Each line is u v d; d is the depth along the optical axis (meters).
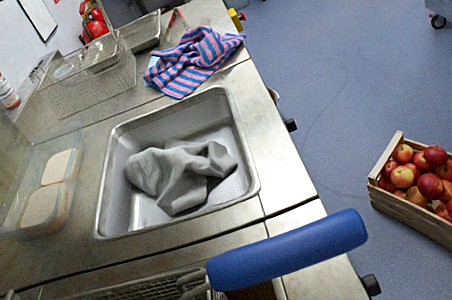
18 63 1.286
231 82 0.783
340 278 0.310
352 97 1.678
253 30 2.869
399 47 1.816
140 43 1.136
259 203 0.455
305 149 1.526
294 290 0.319
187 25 1.121
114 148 0.760
